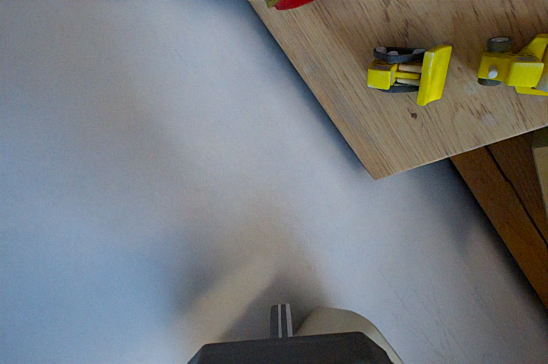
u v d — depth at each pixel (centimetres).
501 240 65.3
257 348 16.4
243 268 29.8
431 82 27.8
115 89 27.6
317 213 37.4
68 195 23.4
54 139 23.9
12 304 19.9
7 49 23.8
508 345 54.6
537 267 58.4
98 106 26.4
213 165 31.1
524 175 50.5
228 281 28.6
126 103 27.8
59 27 26.4
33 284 20.8
